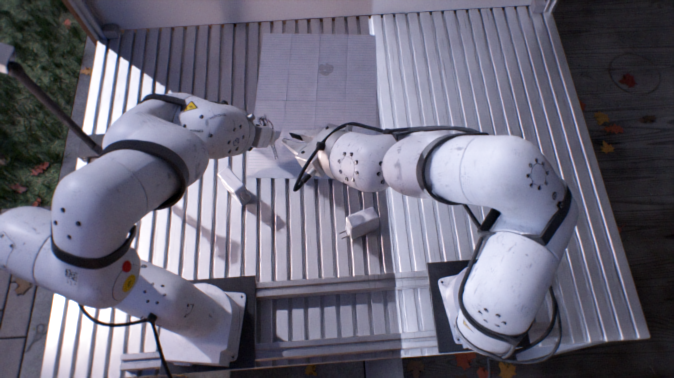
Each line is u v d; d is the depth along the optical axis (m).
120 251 0.516
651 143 2.018
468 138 0.545
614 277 1.029
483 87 1.235
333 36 1.286
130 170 0.515
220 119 0.656
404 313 1.008
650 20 2.274
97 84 1.230
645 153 1.999
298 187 0.735
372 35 1.287
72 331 0.991
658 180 1.951
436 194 0.573
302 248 1.065
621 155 1.996
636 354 1.690
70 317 1.002
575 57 2.193
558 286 1.029
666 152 2.001
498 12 1.316
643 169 1.971
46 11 2.320
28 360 1.693
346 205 1.110
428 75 1.250
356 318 1.010
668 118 2.065
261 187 1.115
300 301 1.013
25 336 1.729
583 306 1.006
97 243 0.486
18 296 1.782
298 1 1.253
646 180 1.951
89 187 0.475
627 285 1.022
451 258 1.047
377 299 1.013
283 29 1.312
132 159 0.526
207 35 1.291
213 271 1.051
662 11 2.295
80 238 0.480
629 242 1.849
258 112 1.195
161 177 0.545
